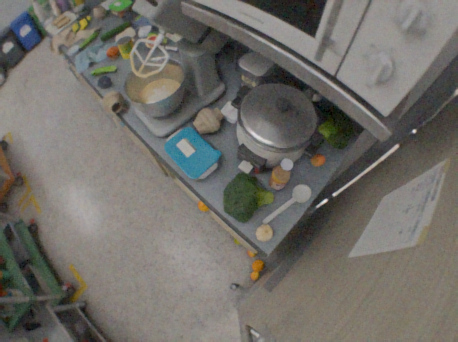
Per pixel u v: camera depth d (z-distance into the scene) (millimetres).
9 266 943
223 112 899
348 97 370
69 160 1800
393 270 322
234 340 1376
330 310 409
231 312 1453
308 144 711
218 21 442
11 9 1807
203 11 445
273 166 804
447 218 267
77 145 1855
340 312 369
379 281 337
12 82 2193
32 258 1285
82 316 1216
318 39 336
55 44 1111
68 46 1100
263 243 761
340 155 885
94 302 1400
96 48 1048
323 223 1120
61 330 891
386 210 534
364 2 230
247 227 778
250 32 417
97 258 1529
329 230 933
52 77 2176
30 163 1771
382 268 361
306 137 700
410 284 253
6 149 1815
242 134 738
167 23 537
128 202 1700
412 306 214
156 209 1693
